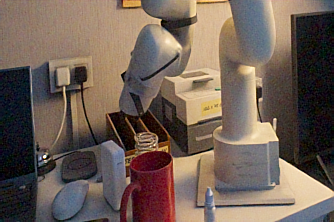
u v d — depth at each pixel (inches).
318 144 45.67
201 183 26.95
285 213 23.09
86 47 38.45
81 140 38.57
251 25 22.00
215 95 34.15
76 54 37.99
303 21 43.67
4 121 29.01
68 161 33.02
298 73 43.61
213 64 45.94
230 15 46.87
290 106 52.33
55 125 37.28
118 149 24.88
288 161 49.90
